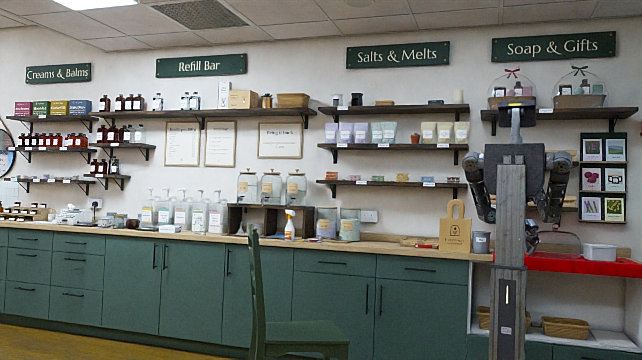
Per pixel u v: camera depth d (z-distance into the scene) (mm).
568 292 3471
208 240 3816
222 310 3777
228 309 3760
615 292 3382
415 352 3319
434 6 3419
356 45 4061
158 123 4621
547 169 2618
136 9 3689
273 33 4113
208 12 3703
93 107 4862
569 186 3529
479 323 3301
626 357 2941
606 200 3440
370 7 3480
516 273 2472
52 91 5031
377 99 3987
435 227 3803
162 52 4642
